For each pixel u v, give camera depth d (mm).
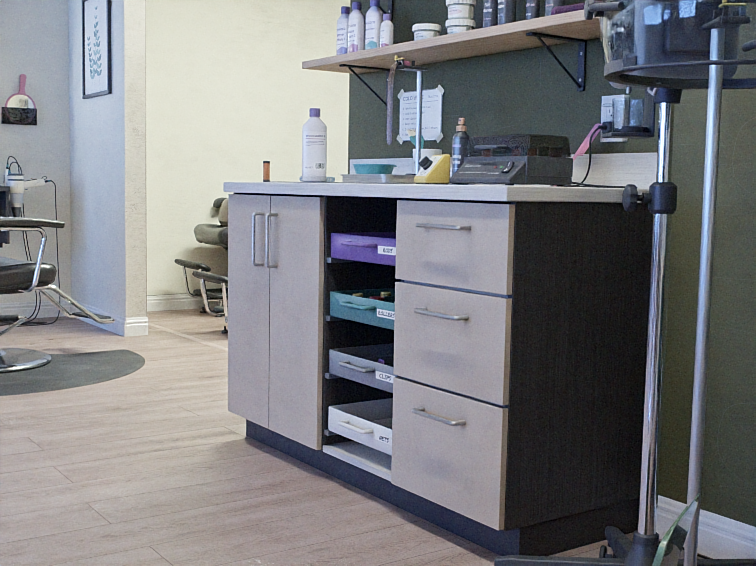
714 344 2331
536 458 2281
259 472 2983
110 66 5595
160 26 6560
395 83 3345
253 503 2690
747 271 2248
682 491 2425
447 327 2358
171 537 2418
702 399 1665
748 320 2251
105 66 5655
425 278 2422
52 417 3624
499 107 2919
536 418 2269
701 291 1650
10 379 4254
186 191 6778
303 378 2937
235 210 3261
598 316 2356
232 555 2309
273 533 2461
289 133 7196
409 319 2484
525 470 2264
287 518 2575
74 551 2311
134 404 3865
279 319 3044
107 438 3343
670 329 2436
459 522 2462
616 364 2409
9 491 2747
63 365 4604
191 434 3420
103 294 5871
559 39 2584
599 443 2401
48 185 6236
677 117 2391
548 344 2269
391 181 2650
